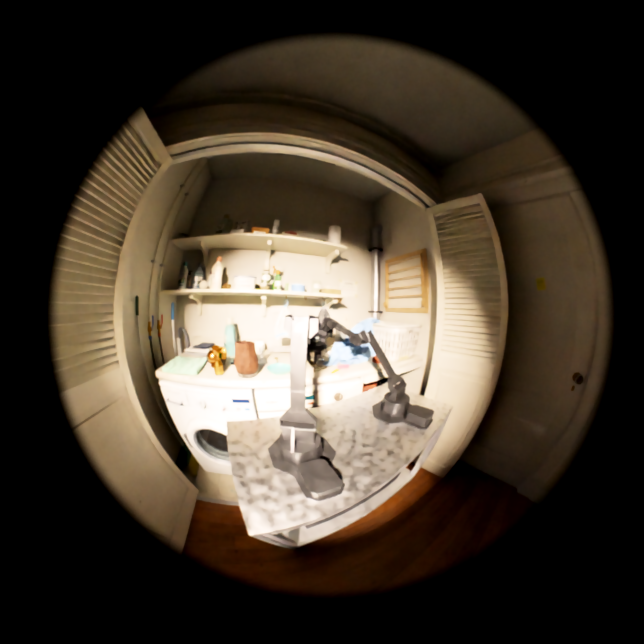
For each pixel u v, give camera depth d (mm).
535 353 284
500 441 309
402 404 540
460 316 702
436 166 728
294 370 381
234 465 230
